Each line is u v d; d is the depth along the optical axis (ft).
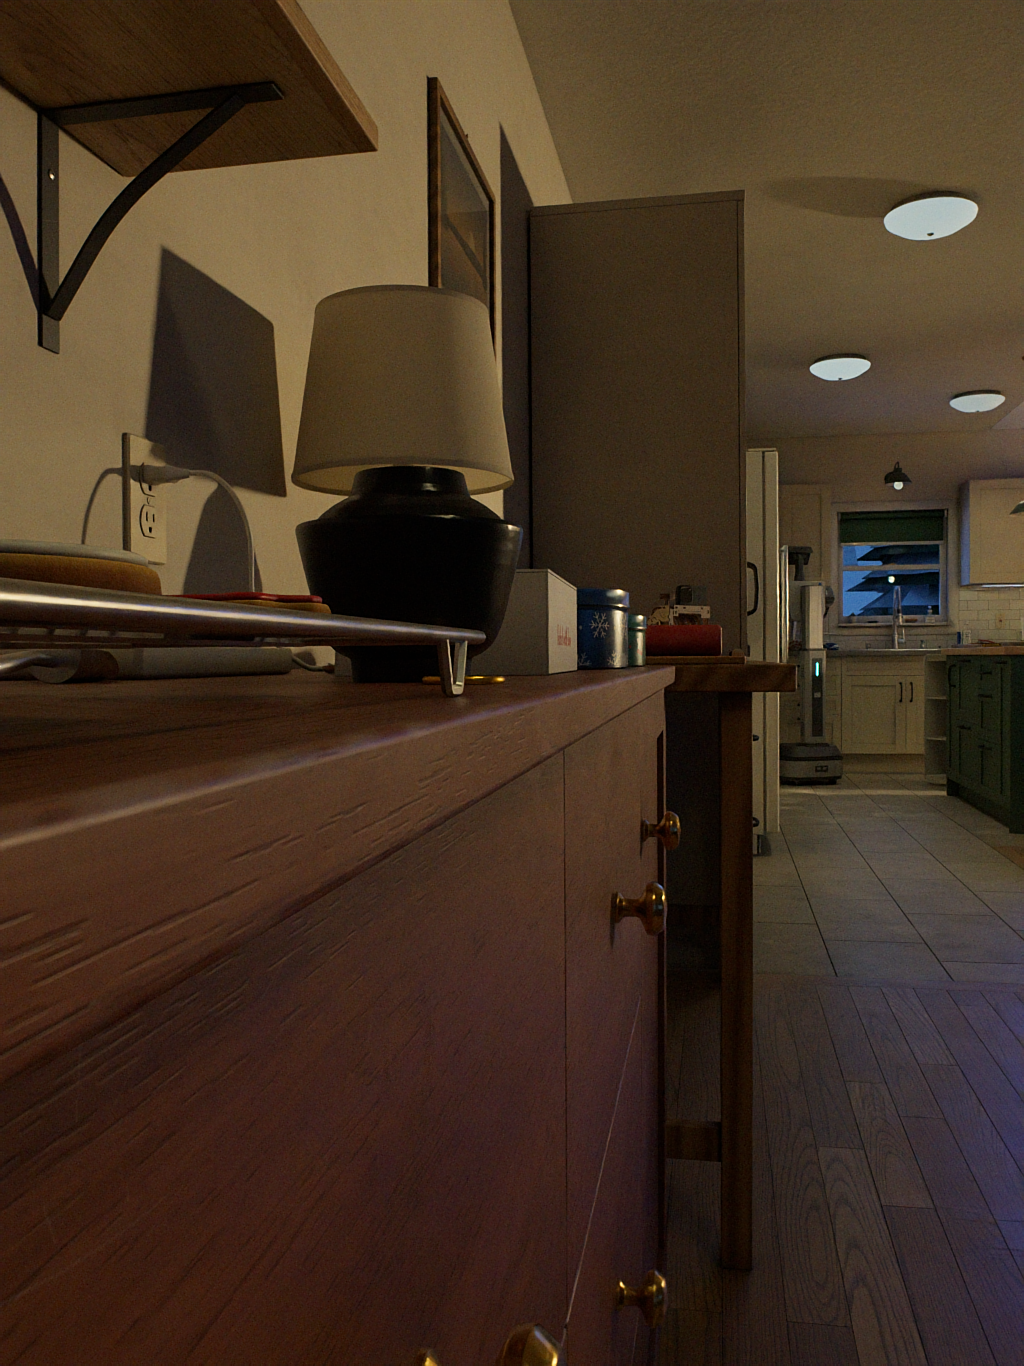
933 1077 7.440
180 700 1.008
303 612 0.658
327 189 4.991
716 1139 5.153
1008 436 27.676
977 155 12.435
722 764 5.086
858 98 11.155
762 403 24.813
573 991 1.644
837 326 19.000
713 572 10.075
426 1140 0.809
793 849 16.355
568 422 10.300
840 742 26.694
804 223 14.438
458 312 4.036
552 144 12.038
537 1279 1.306
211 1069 0.465
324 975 0.600
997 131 11.852
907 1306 4.797
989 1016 8.685
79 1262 0.366
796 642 26.720
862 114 11.490
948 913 12.189
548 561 10.359
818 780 25.389
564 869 1.564
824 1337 4.585
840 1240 5.362
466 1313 0.935
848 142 12.130
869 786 24.129
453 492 1.727
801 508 27.609
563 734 1.255
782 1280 5.033
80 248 3.033
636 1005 2.935
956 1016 8.697
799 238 14.963
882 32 9.947
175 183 3.573
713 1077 7.498
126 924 0.323
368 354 3.939
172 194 3.553
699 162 12.631
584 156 12.467
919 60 10.422
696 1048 8.062
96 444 3.116
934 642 28.094
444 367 3.968
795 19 9.746
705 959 10.151
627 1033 2.637
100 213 3.132
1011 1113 6.827
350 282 5.308
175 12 2.416
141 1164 0.407
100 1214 0.379
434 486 1.709
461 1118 0.920
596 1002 1.958
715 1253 5.261
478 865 0.991
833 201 13.730
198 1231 0.451
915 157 12.494
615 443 10.221
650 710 3.614
